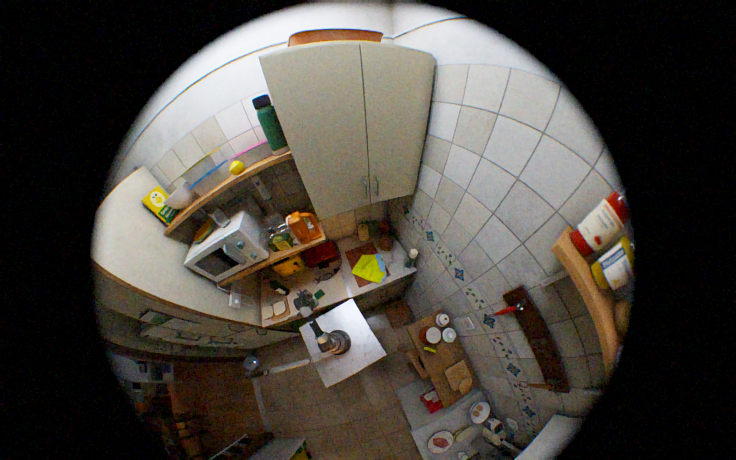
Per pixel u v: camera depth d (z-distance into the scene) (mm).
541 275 253
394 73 222
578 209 107
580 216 107
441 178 524
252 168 394
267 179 635
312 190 534
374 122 372
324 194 573
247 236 526
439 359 757
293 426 1079
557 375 159
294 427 1073
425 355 784
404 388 1247
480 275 520
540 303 265
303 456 800
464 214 495
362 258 1193
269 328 1031
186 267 447
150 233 245
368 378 1409
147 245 230
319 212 645
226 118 285
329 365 804
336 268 1172
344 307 1005
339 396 1310
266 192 611
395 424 1083
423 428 534
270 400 1247
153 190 222
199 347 838
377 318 1781
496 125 202
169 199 272
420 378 1325
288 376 1436
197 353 783
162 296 280
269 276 1164
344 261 1201
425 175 608
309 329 936
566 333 168
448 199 545
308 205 855
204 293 532
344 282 1100
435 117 363
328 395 1317
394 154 510
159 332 377
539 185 185
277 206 806
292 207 864
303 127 318
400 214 1047
